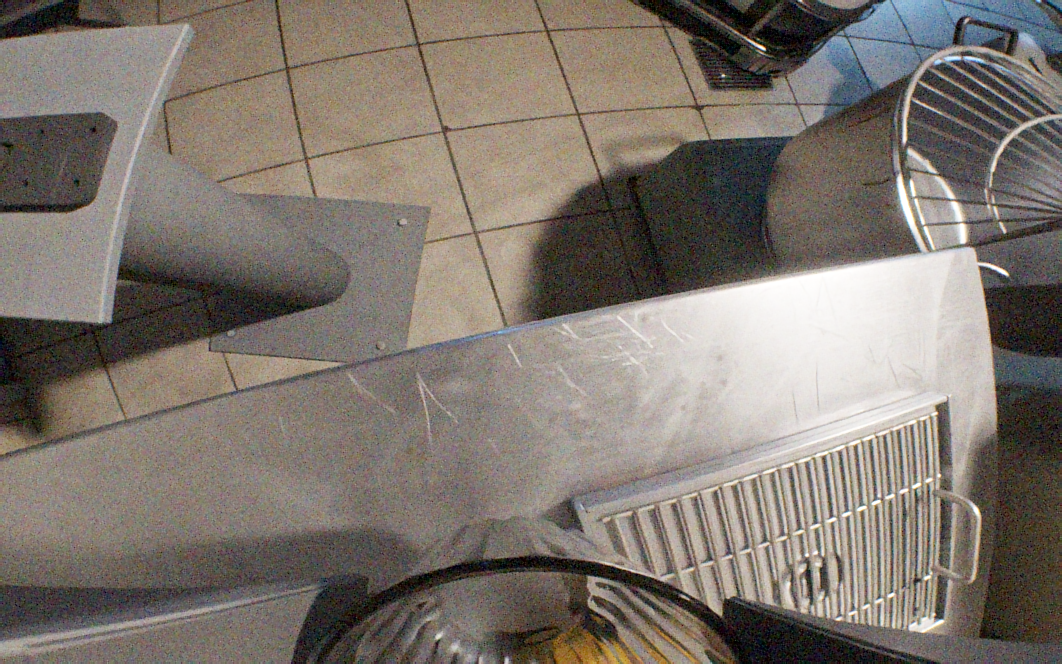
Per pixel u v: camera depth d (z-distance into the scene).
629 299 1.139
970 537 0.234
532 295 1.091
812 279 0.234
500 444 0.214
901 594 0.274
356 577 0.083
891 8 1.173
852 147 0.485
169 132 0.843
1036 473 0.399
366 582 0.086
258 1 0.818
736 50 1.094
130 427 0.176
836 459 0.242
